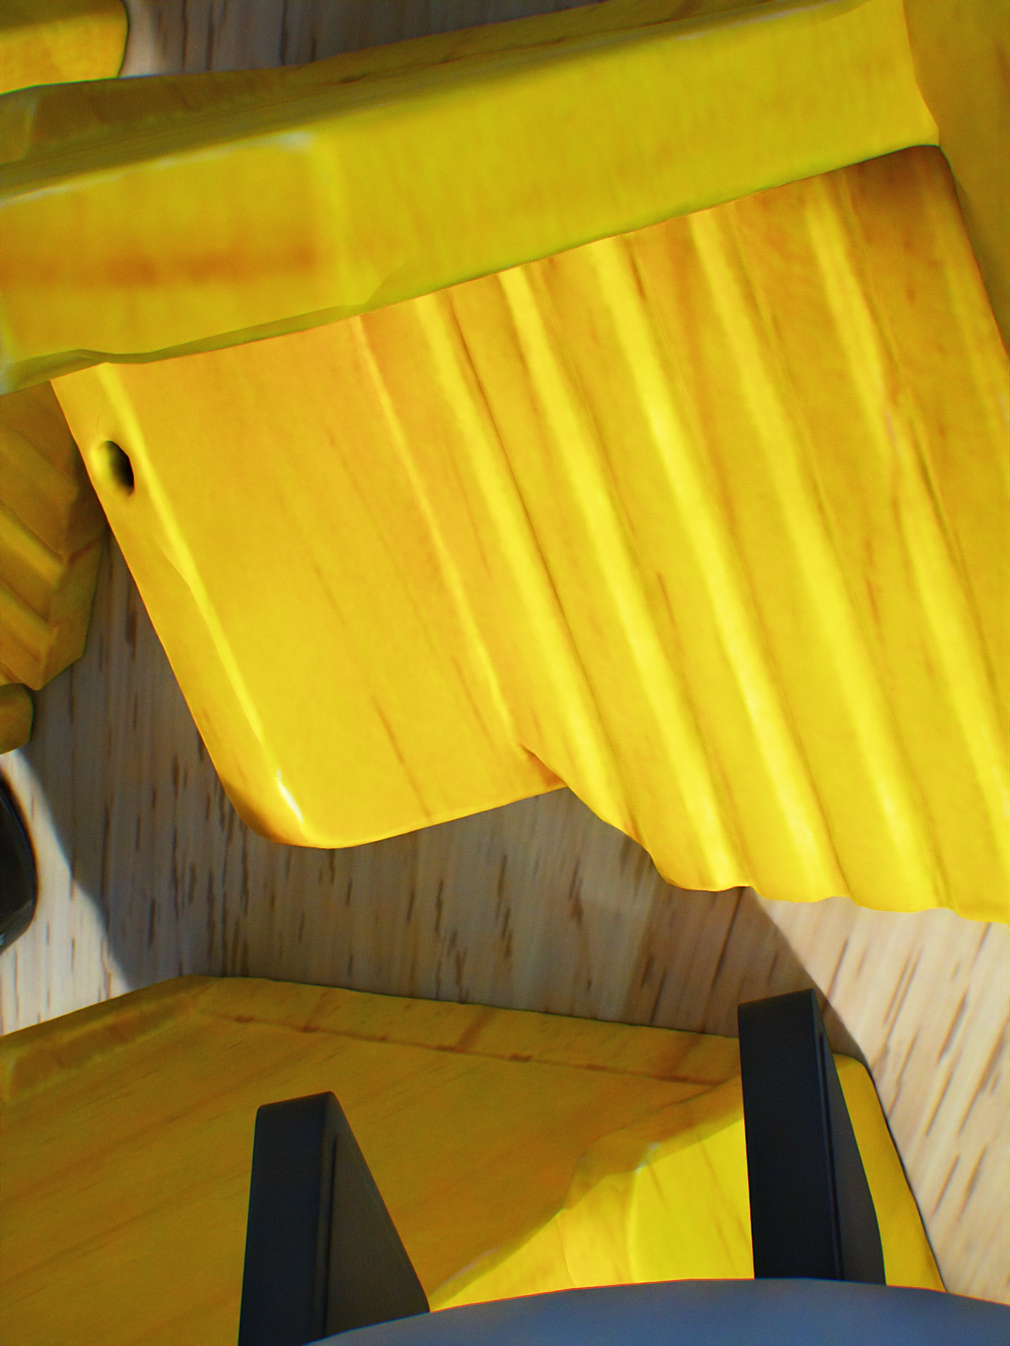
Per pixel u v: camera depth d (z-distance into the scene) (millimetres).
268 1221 148
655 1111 268
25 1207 280
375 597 251
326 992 320
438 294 241
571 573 247
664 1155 247
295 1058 307
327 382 246
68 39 256
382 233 133
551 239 141
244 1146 284
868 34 158
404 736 254
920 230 203
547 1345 120
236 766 246
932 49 160
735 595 236
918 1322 121
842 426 217
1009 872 230
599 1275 248
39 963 367
